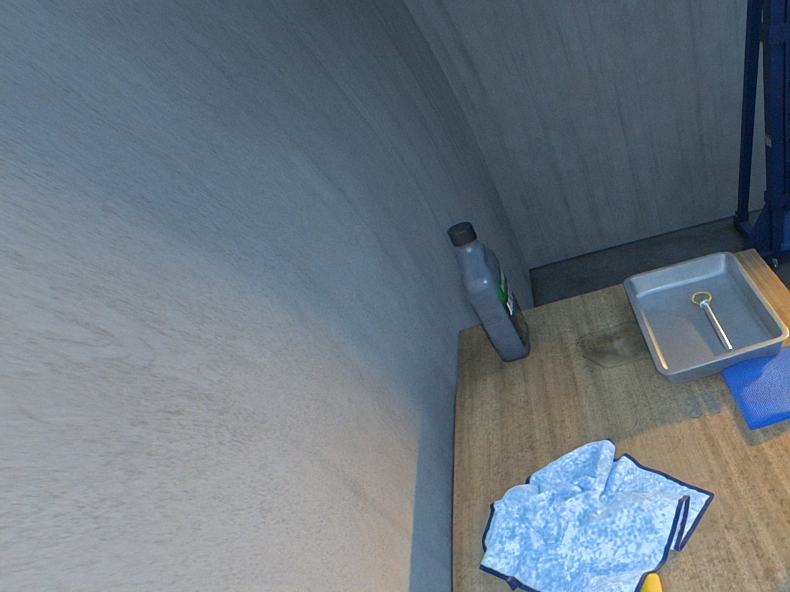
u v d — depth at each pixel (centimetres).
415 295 91.8
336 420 55.2
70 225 44.3
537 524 59.0
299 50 90.4
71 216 44.8
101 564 35.7
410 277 91.7
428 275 102.6
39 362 38.4
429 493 73.9
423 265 101.0
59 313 40.4
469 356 85.8
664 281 92.3
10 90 48.6
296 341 53.5
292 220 62.5
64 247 43.1
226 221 54.2
